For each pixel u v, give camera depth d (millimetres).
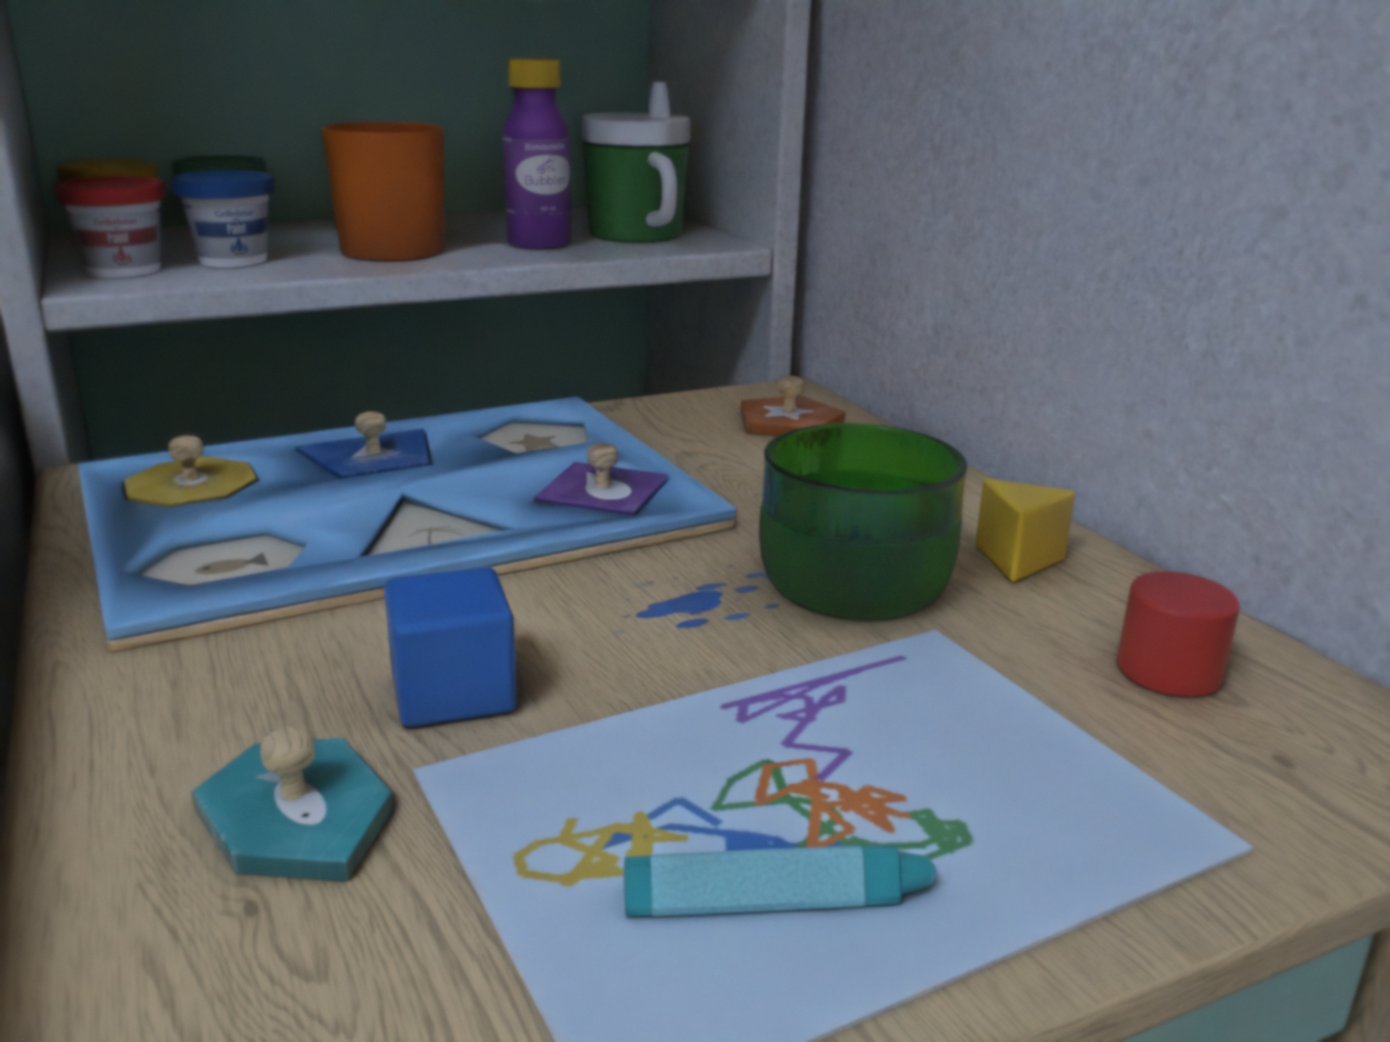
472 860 339
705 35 833
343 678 431
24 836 347
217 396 877
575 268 735
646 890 317
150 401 858
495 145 897
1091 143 563
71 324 627
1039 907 326
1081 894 331
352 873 334
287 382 895
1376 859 351
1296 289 476
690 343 933
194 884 330
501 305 944
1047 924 320
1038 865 342
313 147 843
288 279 673
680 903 317
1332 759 398
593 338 988
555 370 984
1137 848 350
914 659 450
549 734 398
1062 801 370
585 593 498
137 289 642
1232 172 495
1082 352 589
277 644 453
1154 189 533
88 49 765
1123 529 582
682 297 934
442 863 340
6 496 607
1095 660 455
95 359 833
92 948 307
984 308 652
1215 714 422
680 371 958
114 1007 289
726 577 515
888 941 313
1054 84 580
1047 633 475
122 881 330
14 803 362
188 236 786
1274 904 332
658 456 619
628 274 752
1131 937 319
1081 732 406
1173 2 509
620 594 498
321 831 340
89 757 383
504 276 718
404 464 597
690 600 493
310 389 904
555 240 768
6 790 371
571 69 900
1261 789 381
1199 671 427
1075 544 555
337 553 503
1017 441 644
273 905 323
